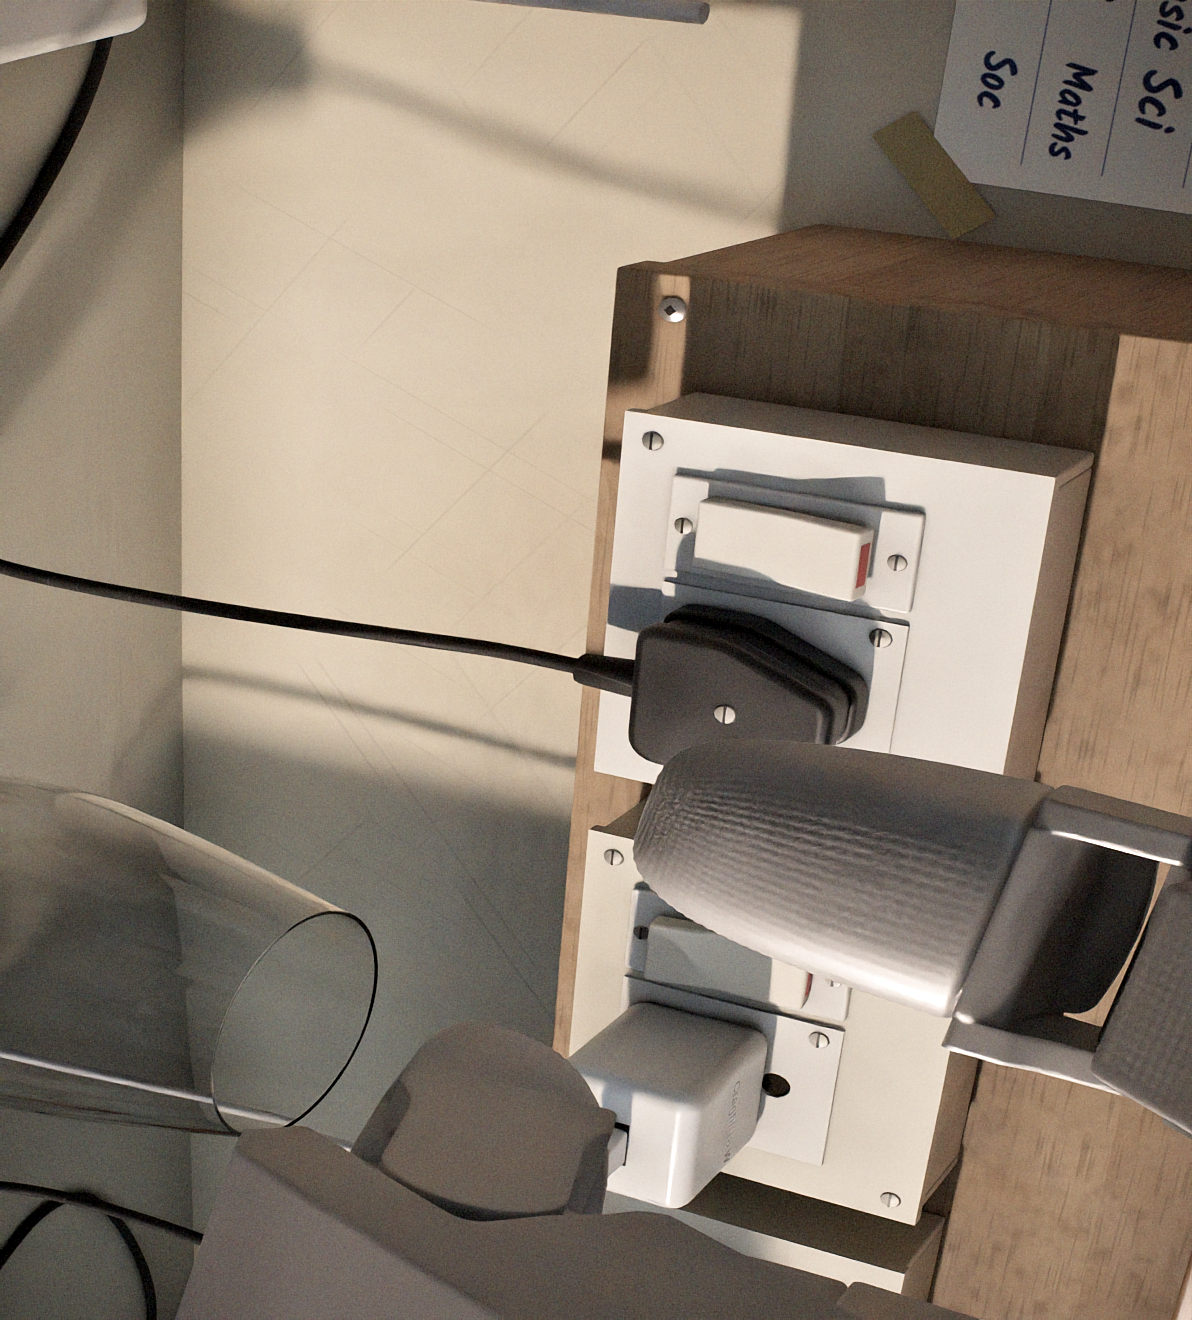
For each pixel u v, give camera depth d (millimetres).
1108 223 586
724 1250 131
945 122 594
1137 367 478
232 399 735
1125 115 572
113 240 689
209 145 700
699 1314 120
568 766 733
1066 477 474
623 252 652
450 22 647
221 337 727
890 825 184
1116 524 495
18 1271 804
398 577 733
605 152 642
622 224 649
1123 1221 565
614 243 652
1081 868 184
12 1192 679
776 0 602
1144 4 558
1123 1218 565
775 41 606
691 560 506
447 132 662
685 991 555
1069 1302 583
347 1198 125
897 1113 543
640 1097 518
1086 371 484
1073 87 575
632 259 652
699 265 542
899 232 613
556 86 640
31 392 677
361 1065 828
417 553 726
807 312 507
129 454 728
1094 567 501
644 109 631
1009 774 504
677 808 194
